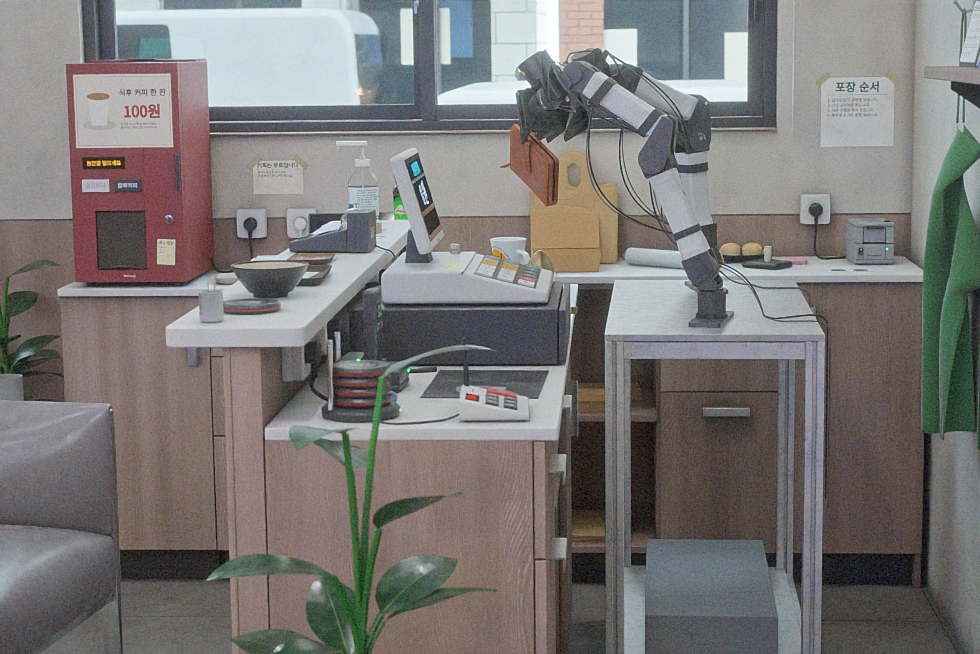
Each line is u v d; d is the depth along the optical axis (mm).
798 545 5355
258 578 3065
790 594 4793
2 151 5785
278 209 5757
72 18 5713
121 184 5339
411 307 3591
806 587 4118
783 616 4611
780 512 5001
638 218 5693
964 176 4786
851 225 5484
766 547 5361
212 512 5458
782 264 5366
